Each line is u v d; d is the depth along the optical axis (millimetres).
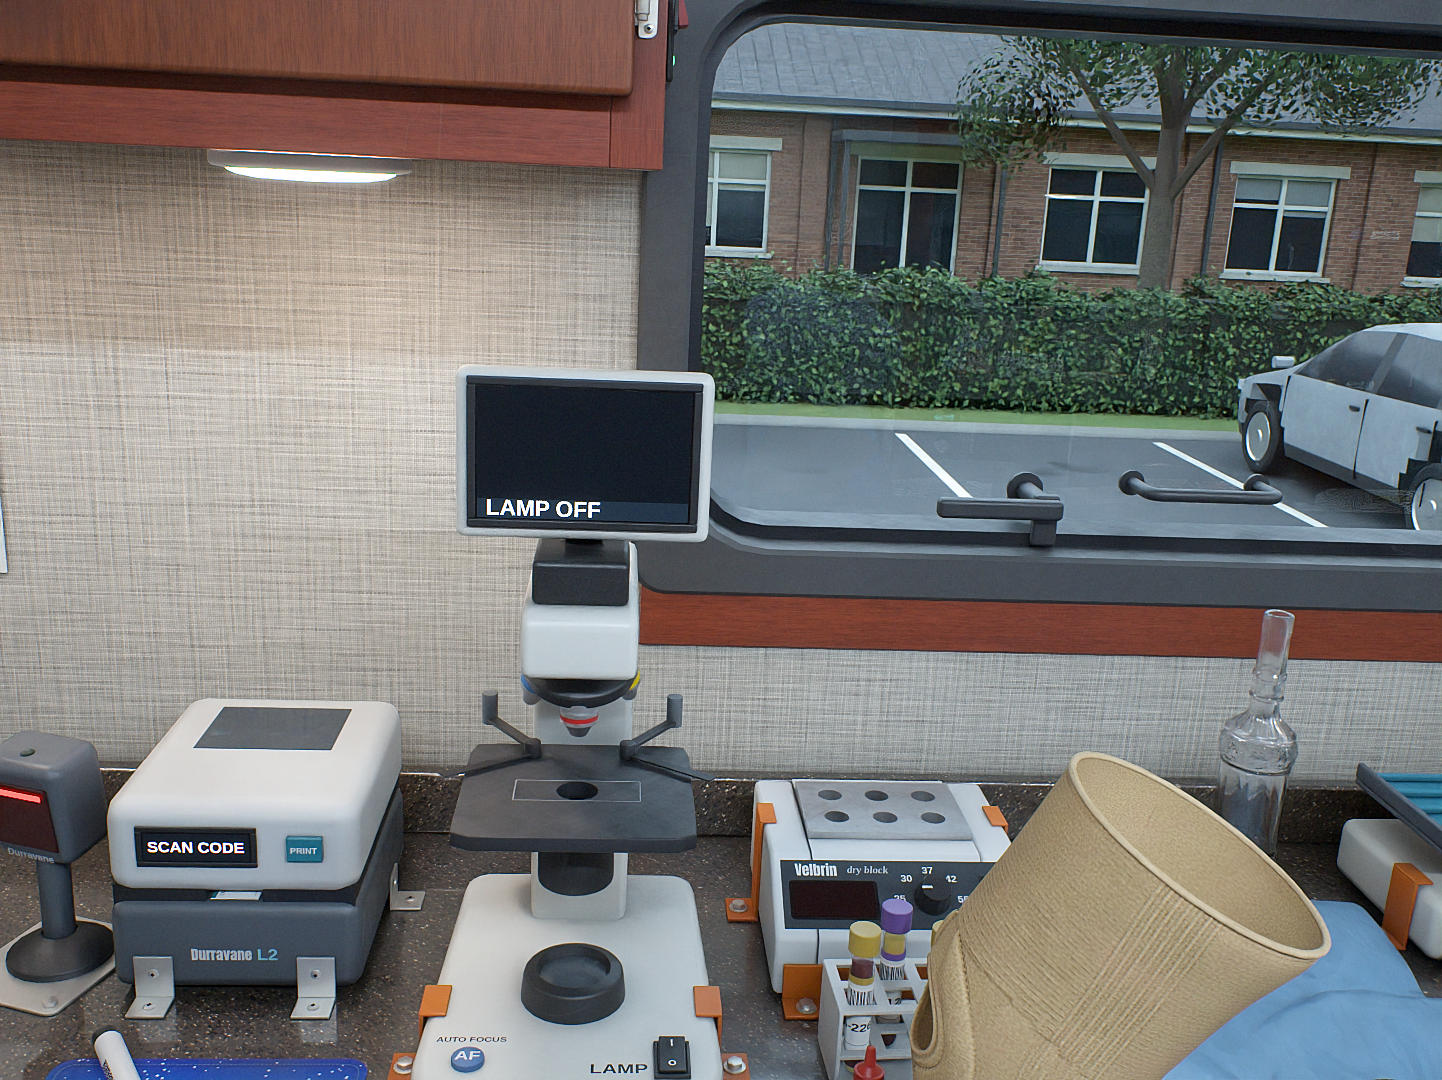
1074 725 1215
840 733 1202
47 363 1073
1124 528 1227
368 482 1115
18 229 1044
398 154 749
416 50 716
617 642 770
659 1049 813
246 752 980
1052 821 662
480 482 773
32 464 1093
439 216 1062
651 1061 811
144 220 1048
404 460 1112
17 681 1141
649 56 743
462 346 1090
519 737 889
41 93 729
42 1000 916
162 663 1145
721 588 1149
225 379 1085
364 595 1140
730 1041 918
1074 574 1166
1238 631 1194
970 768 1220
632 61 726
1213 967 609
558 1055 813
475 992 871
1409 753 1244
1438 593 1193
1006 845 1027
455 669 1163
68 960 951
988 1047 657
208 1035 898
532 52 720
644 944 934
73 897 967
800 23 1119
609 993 851
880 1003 863
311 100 738
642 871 1135
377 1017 925
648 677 1176
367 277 1071
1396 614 1200
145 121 736
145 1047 883
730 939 1040
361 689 1163
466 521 781
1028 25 1080
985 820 1067
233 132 740
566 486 777
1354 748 1239
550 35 718
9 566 1114
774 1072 888
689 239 1071
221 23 706
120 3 700
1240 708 1221
